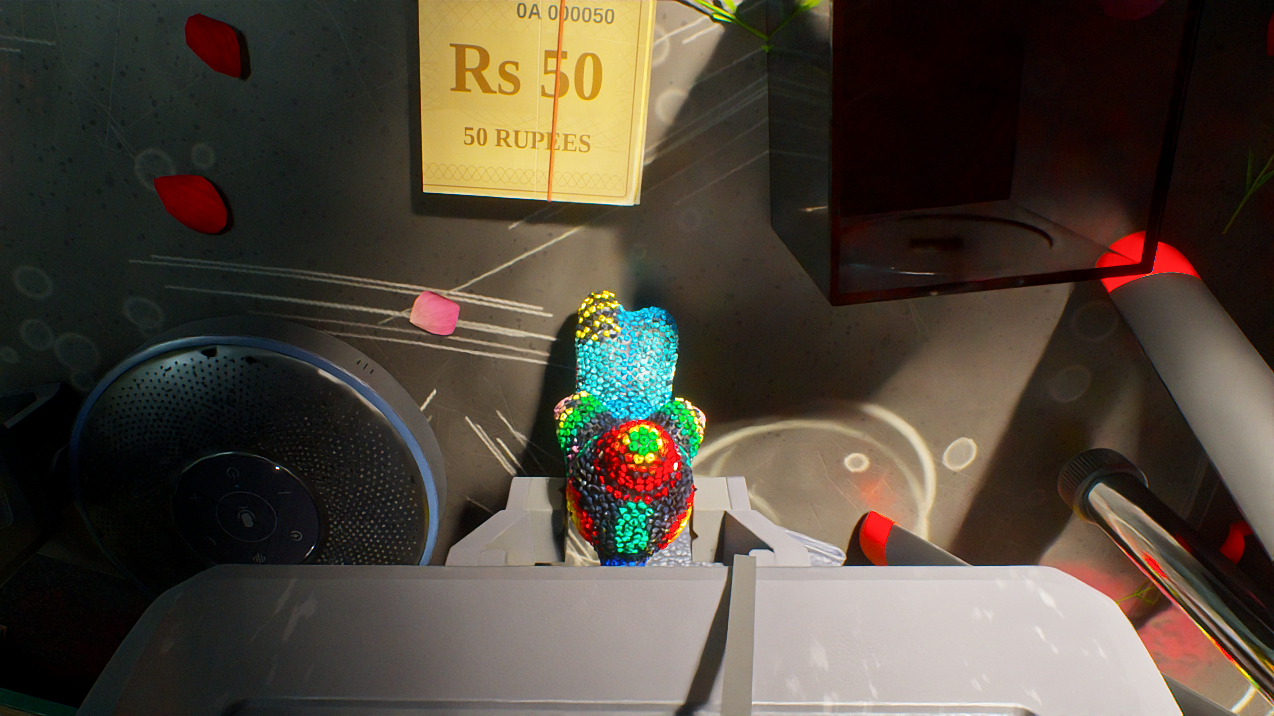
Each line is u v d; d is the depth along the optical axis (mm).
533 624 164
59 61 245
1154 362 238
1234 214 263
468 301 279
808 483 311
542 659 156
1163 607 337
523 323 282
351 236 269
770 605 167
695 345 286
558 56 235
